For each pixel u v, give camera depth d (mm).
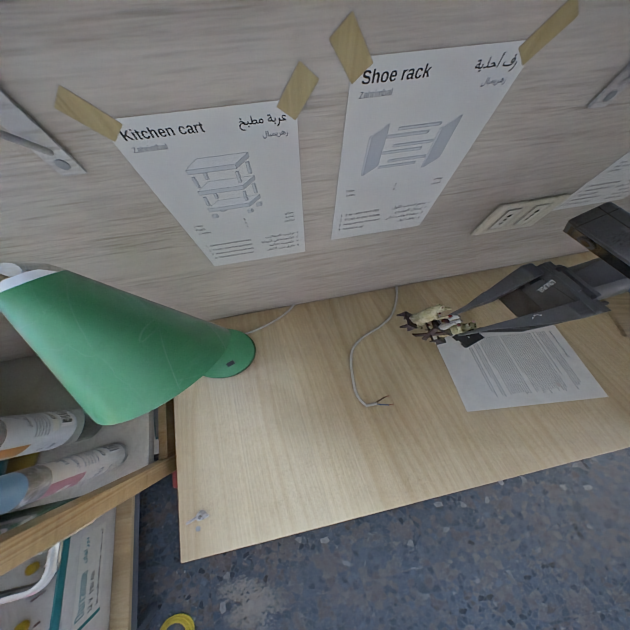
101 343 158
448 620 861
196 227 273
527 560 933
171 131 176
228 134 186
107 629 761
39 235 241
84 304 158
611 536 962
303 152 214
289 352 521
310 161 224
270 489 401
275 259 373
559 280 220
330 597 895
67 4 116
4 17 116
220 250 323
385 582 912
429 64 169
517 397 464
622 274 193
